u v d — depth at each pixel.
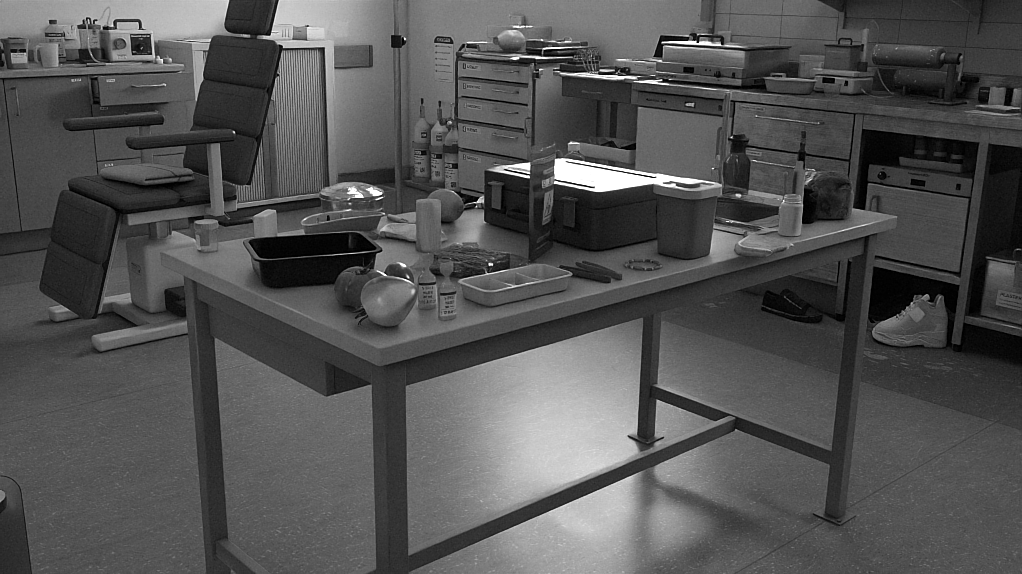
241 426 3.207
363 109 7.019
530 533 2.603
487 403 3.417
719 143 4.648
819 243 2.277
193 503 2.726
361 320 1.592
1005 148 4.287
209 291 2.000
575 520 2.670
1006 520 2.707
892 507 2.766
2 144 5.000
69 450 3.023
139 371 3.648
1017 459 3.066
